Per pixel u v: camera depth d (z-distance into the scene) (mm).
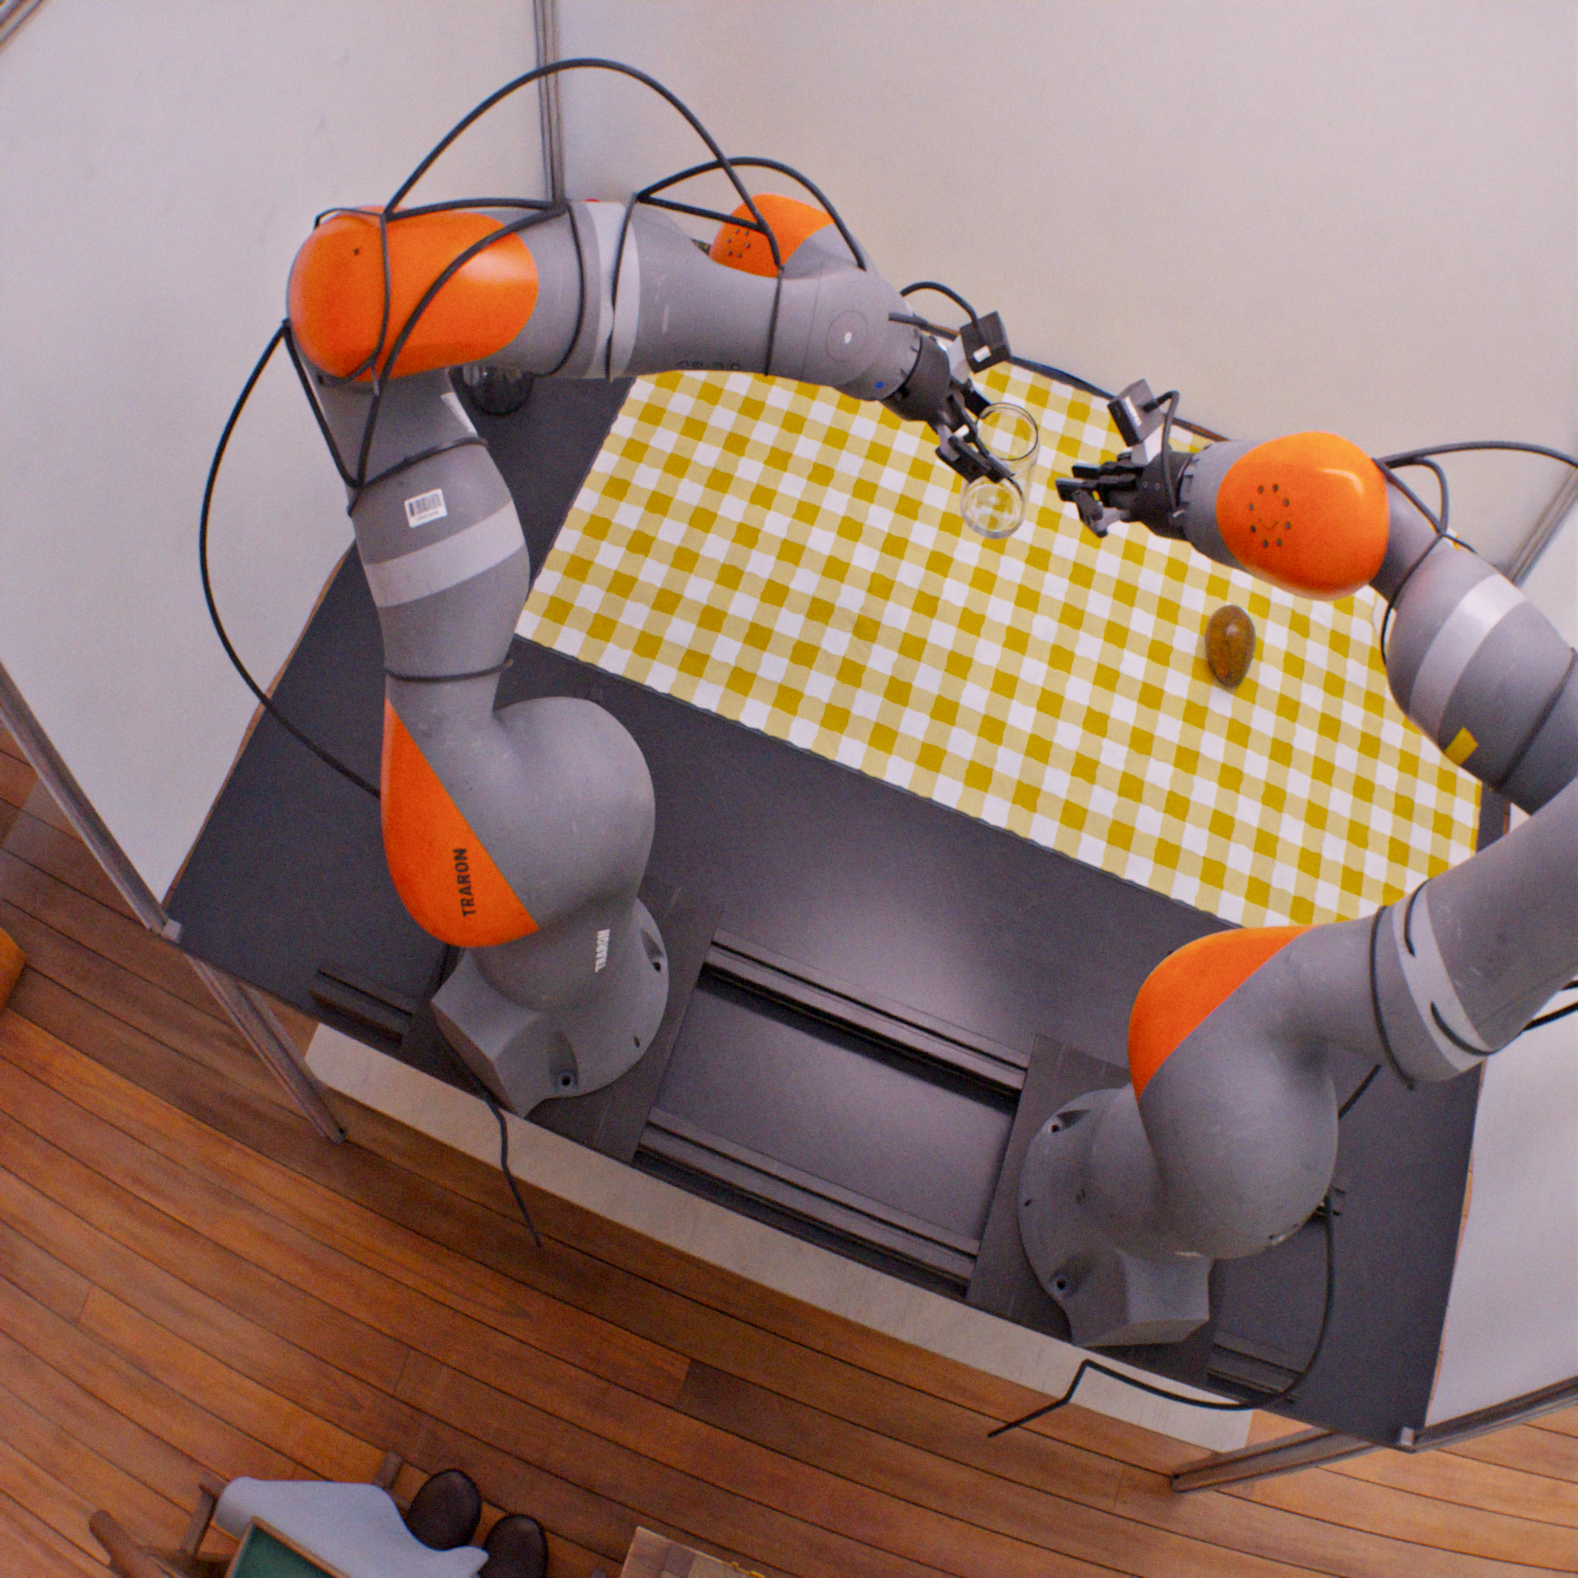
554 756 1148
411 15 1472
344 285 958
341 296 960
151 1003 2379
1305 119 1528
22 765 2552
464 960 1382
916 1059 1565
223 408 1395
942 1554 2102
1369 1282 1495
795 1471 2146
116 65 1003
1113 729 1774
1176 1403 2003
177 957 2420
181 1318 2155
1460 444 1096
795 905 1644
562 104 1944
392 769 1130
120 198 1089
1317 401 1869
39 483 1119
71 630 1241
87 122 999
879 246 1969
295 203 1388
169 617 1423
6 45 825
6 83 875
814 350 1150
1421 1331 1472
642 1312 2237
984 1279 1432
